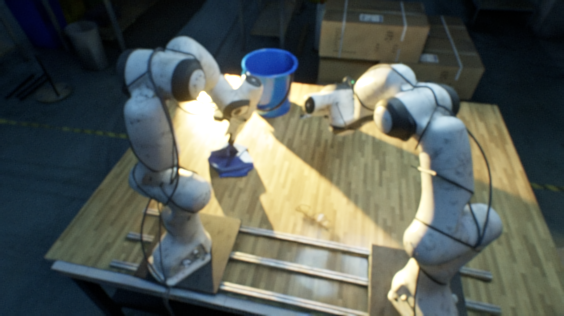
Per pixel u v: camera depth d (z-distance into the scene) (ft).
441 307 3.199
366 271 3.856
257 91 3.921
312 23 14.561
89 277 3.900
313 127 5.682
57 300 6.189
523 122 9.682
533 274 3.831
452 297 3.289
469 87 8.048
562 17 12.662
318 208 4.487
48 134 9.466
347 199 4.591
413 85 2.756
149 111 2.518
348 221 4.338
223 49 12.957
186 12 15.480
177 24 14.571
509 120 9.752
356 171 4.958
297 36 13.697
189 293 3.703
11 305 6.142
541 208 7.559
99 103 10.498
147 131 2.572
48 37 12.641
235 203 4.556
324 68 8.678
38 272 6.576
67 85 11.078
